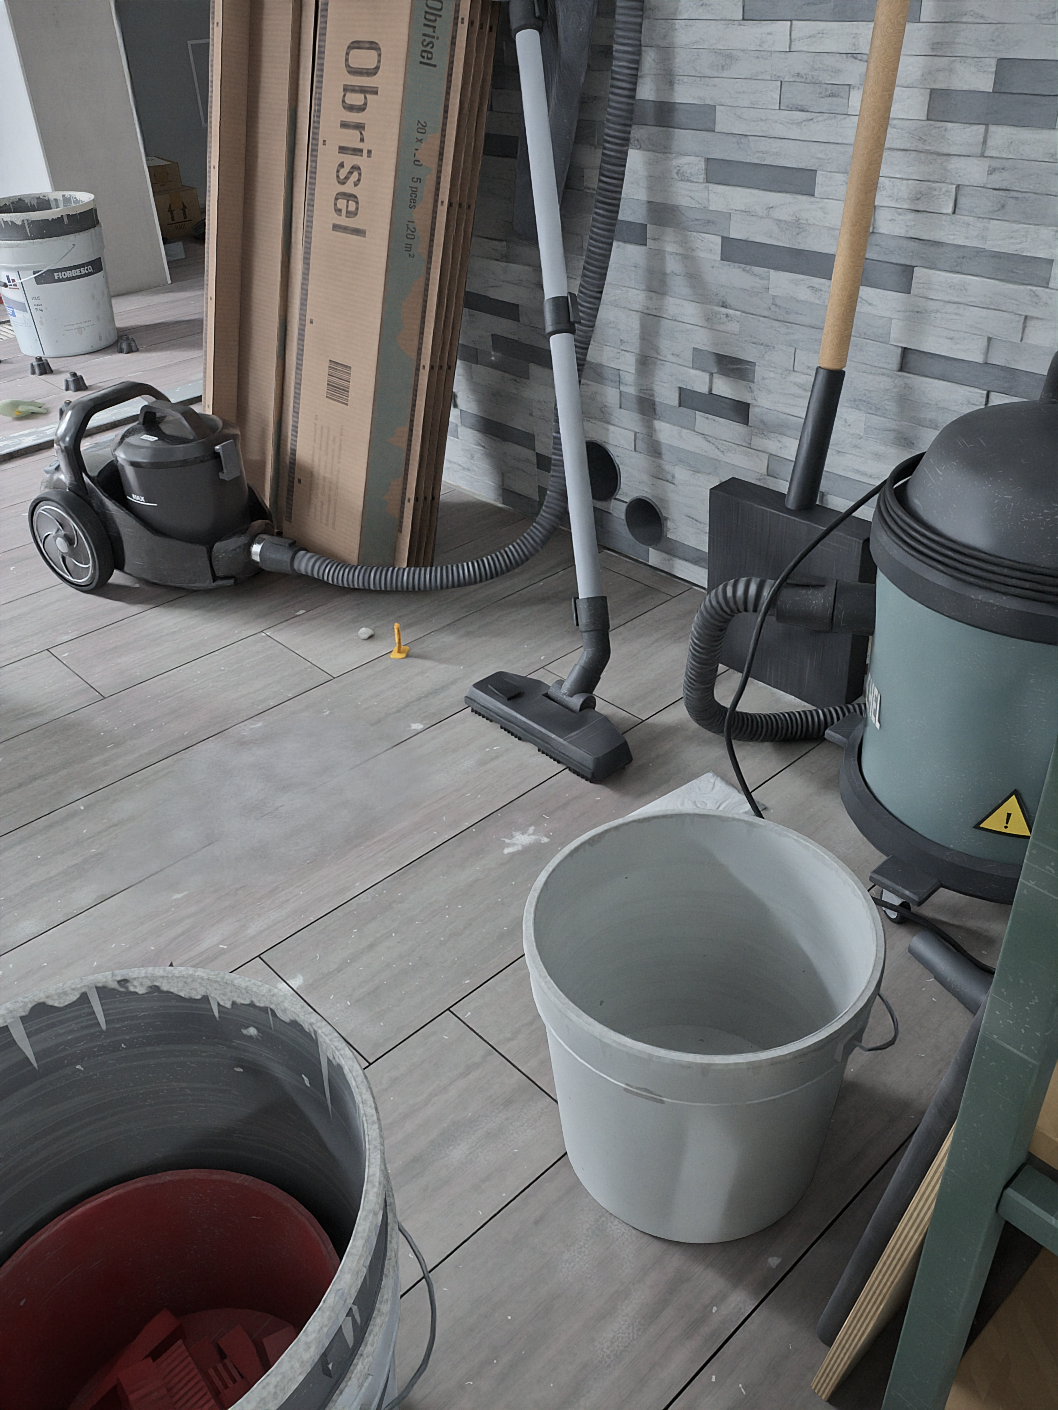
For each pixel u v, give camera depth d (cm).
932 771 115.2
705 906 105.2
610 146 155.8
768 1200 92.0
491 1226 96.3
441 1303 91.0
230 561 183.9
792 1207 96.2
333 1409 55.9
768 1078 79.6
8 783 151.1
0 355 316.7
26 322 307.7
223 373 213.5
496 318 200.0
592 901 101.4
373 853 136.5
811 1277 91.6
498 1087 107.9
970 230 133.5
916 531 106.3
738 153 151.4
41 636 183.7
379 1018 115.5
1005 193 129.0
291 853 137.1
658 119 158.4
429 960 121.8
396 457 179.3
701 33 148.0
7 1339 72.3
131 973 71.5
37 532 194.1
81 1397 78.8
